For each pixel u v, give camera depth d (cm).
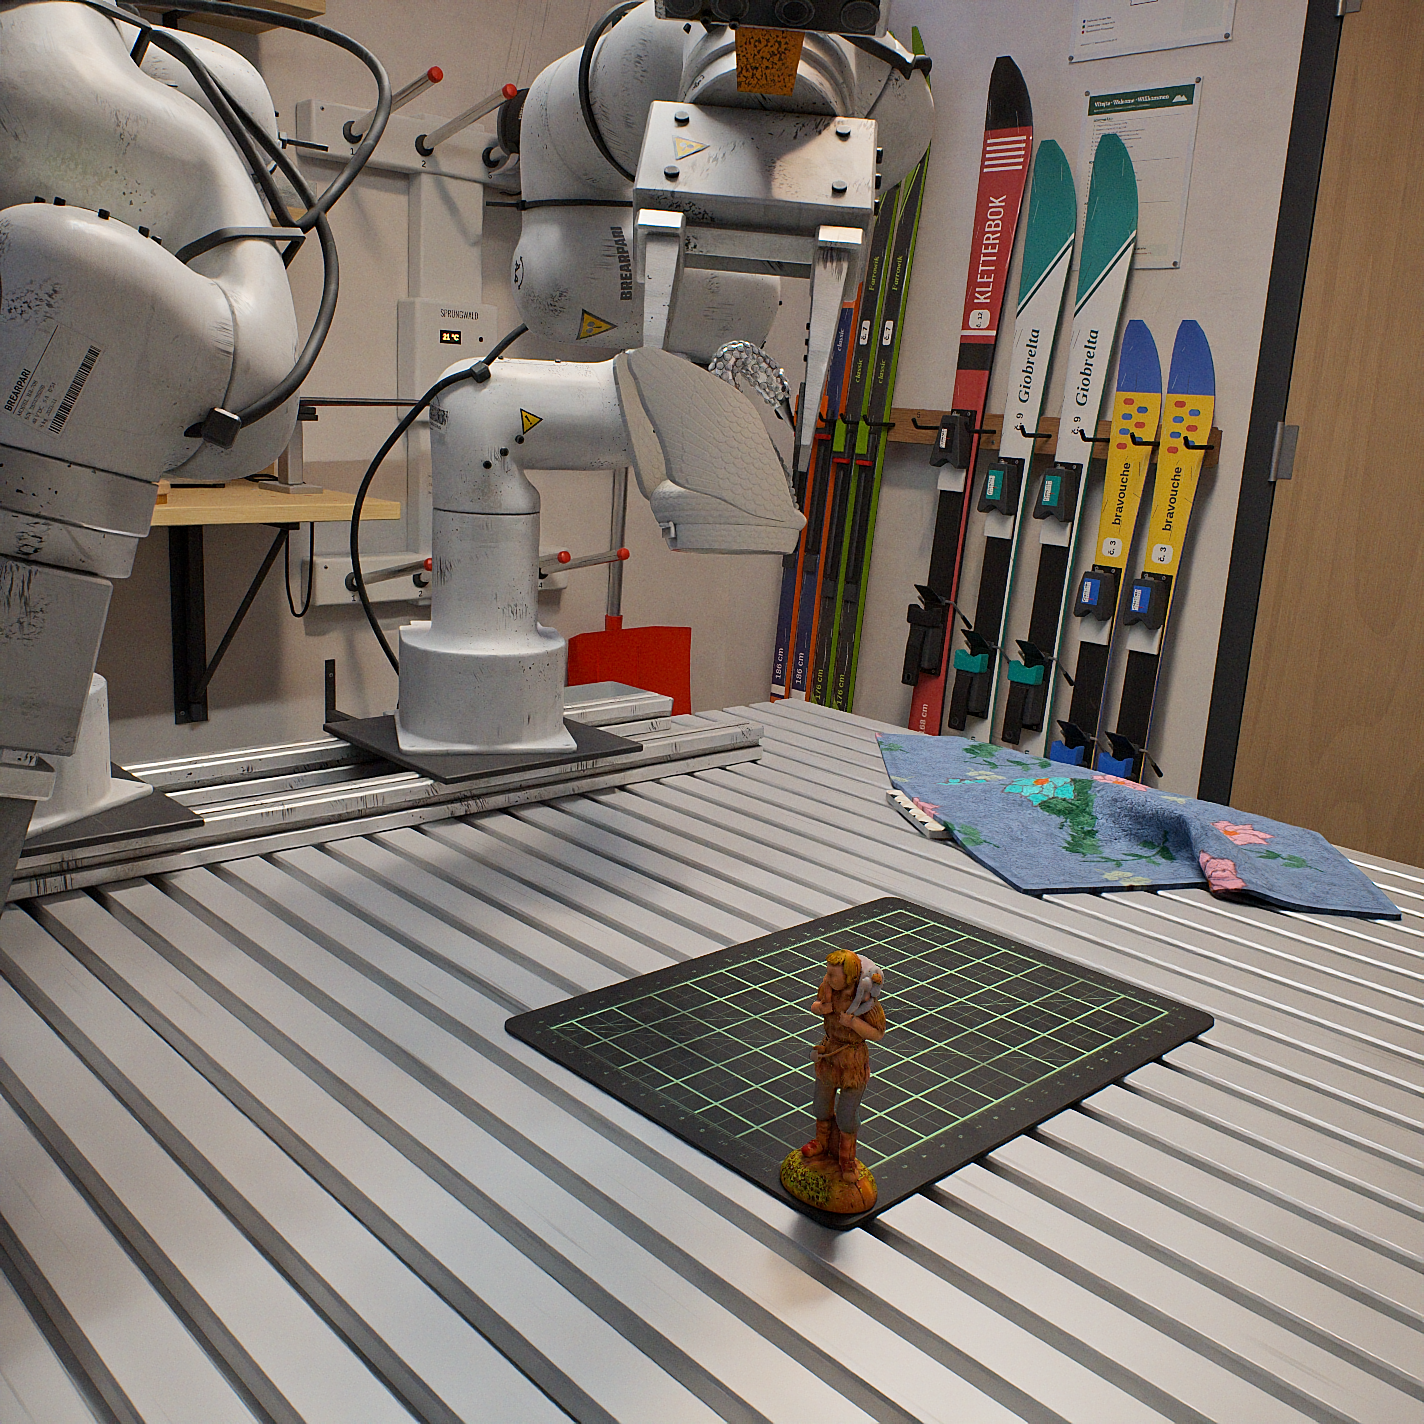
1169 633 261.7
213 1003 68.6
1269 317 239.8
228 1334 45.4
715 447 45.9
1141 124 253.2
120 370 47.7
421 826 97.4
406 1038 66.1
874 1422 43.0
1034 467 278.4
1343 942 84.9
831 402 300.0
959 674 273.5
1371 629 233.7
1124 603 267.7
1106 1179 57.3
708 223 55.2
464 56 266.4
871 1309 49.2
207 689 256.4
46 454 46.9
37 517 47.4
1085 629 257.7
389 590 271.5
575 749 104.6
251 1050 64.1
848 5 52.4
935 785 109.6
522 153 83.1
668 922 82.2
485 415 99.2
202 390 50.2
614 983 73.4
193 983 70.7
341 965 73.8
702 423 45.8
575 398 101.8
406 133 254.7
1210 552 254.0
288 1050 65.5
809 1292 49.1
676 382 45.7
